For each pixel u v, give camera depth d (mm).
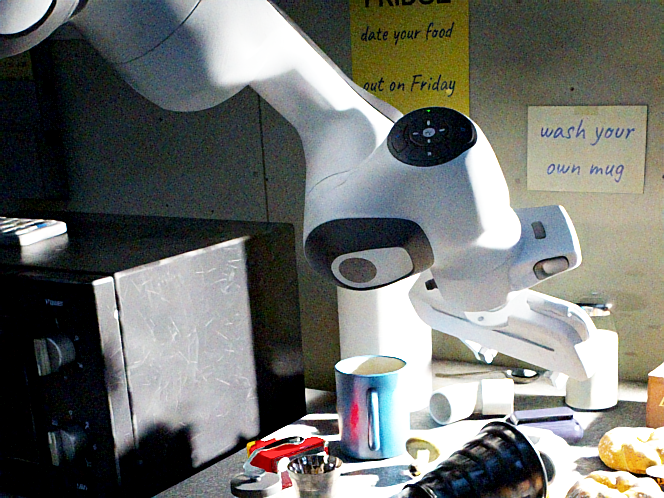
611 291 1434
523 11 1368
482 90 1428
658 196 1363
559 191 1423
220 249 1279
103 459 1197
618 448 1161
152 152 1720
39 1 667
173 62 793
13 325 1195
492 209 942
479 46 1410
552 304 1021
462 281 997
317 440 1184
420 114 922
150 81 809
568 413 1245
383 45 1472
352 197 941
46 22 679
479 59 1416
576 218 1424
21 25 669
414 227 940
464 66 1427
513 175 1446
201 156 1678
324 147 996
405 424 1227
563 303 1016
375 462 1221
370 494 1137
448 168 898
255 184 1647
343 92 979
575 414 1341
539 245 1005
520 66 1393
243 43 812
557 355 1060
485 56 1410
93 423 1186
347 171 967
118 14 761
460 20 1409
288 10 1524
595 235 1419
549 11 1352
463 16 1406
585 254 1434
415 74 1464
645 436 1189
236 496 1111
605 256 1422
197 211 1716
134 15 763
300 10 1515
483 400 1323
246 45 815
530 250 1002
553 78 1378
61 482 1243
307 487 1037
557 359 1066
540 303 1027
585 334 1026
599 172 1387
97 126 1756
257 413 1391
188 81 808
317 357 1698
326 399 1631
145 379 1205
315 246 965
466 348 1566
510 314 1053
